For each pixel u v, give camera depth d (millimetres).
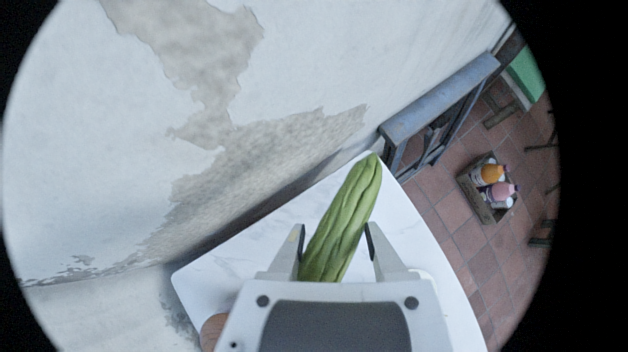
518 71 532
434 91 431
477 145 971
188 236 394
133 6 59
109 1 51
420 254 336
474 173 837
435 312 61
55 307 190
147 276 420
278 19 103
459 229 928
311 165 434
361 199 155
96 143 103
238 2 83
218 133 170
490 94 816
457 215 944
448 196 976
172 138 143
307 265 145
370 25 142
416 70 279
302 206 405
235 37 101
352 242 144
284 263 126
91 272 263
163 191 198
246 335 70
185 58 96
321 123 270
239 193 336
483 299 800
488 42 353
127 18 62
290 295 85
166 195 208
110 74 77
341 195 159
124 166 135
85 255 206
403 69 252
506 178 804
